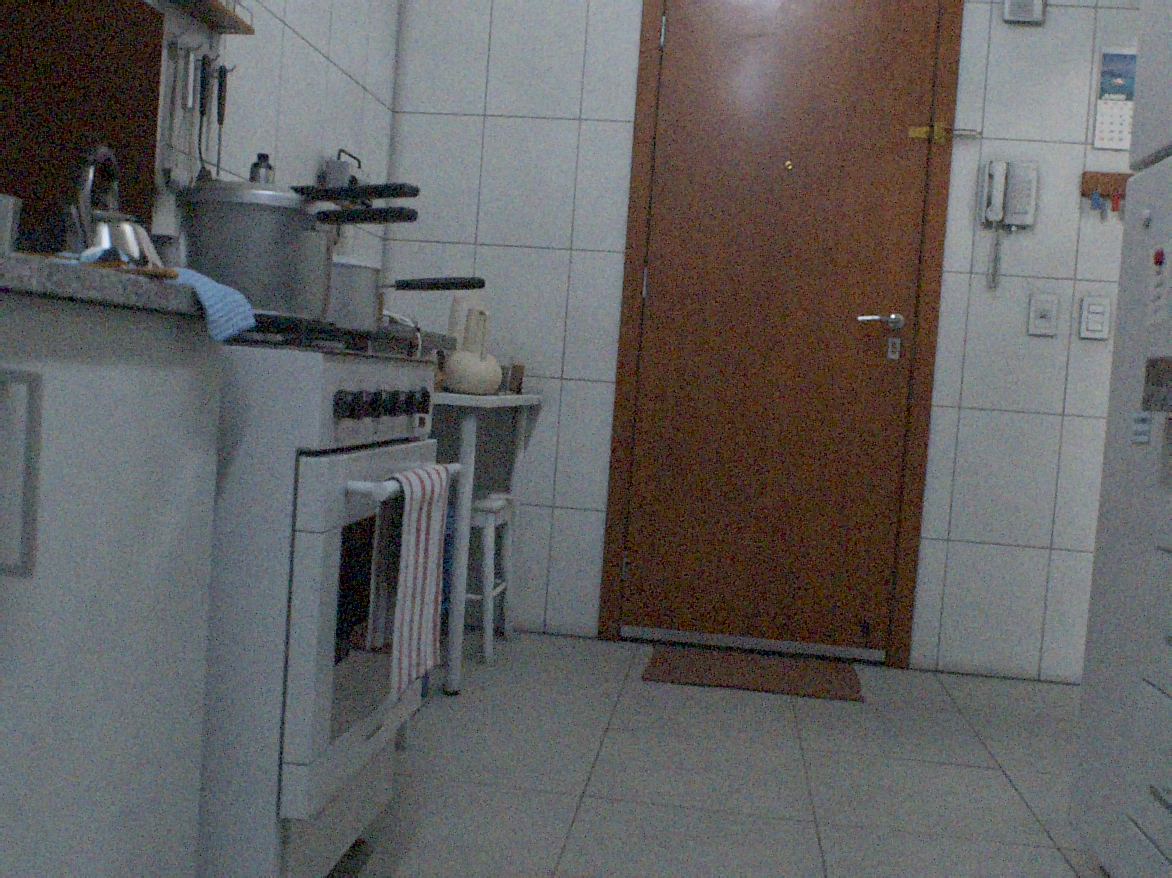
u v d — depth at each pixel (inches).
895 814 87.26
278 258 56.41
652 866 74.80
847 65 133.71
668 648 136.41
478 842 76.70
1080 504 132.22
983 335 132.89
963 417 133.54
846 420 135.31
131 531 45.23
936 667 135.10
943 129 132.02
